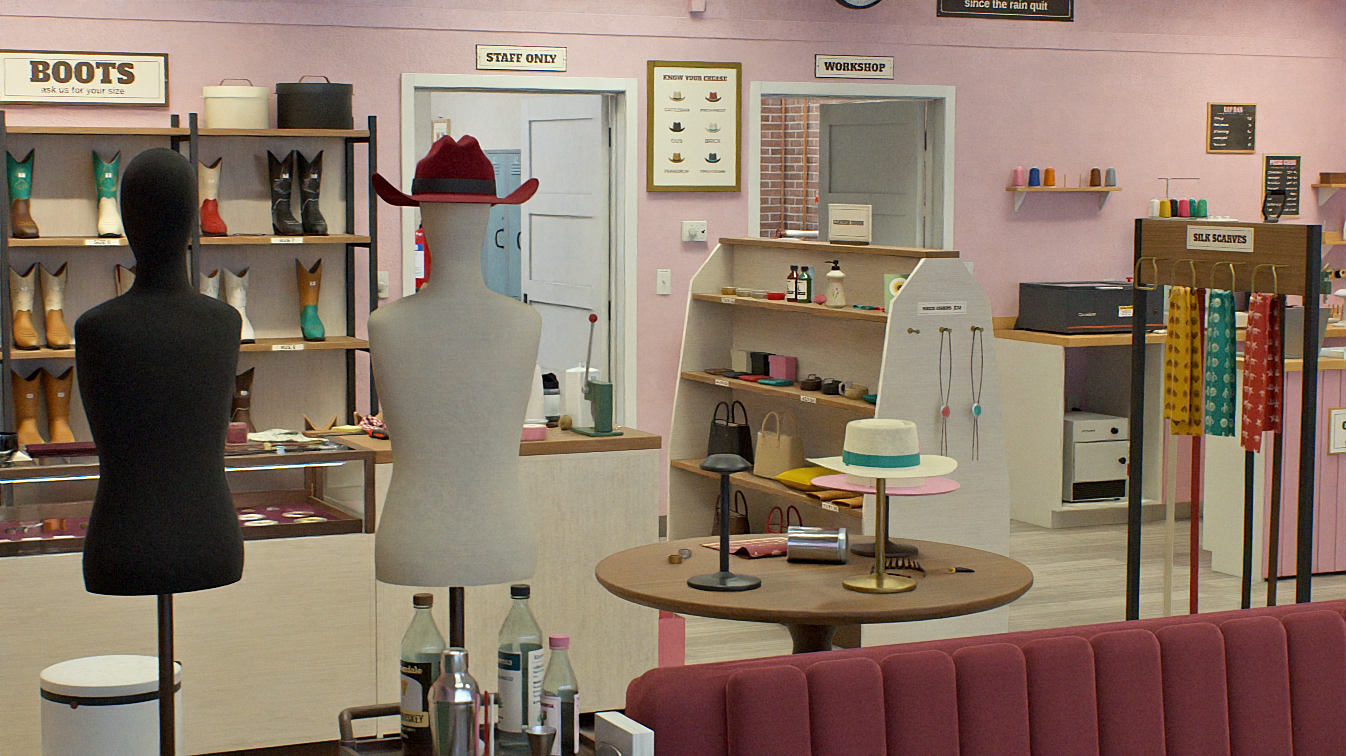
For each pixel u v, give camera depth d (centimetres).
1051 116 1127.6
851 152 1174.9
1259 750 452.9
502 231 1179.8
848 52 1074.9
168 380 449.6
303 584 642.2
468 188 454.6
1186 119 1163.6
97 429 450.5
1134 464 706.0
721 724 408.8
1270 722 454.4
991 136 1113.4
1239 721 452.2
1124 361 1121.2
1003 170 1118.0
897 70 1087.3
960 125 1105.2
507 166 1171.3
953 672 424.2
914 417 790.1
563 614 678.0
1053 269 1135.7
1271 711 454.6
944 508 798.6
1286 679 457.5
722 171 1049.3
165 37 935.6
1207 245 671.0
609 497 681.4
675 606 500.5
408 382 458.9
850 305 846.4
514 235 1165.7
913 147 1117.3
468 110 1307.1
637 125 1030.8
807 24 1063.6
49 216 920.6
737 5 1047.1
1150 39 1149.0
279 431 681.2
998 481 807.5
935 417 793.8
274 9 953.7
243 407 945.7
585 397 693.2
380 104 977.7
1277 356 638.5
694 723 406.4
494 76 997.8
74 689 488.7
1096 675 439.6
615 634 686.0
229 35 947.0
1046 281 1134.5
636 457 684.2
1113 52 1140.6
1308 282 631.7
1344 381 952.2
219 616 632.5
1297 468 945.1
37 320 921.9
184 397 451.9
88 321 445.4
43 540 612.8
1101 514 1094.7
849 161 1177.1
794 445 860.7
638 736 350.8
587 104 1053.4
